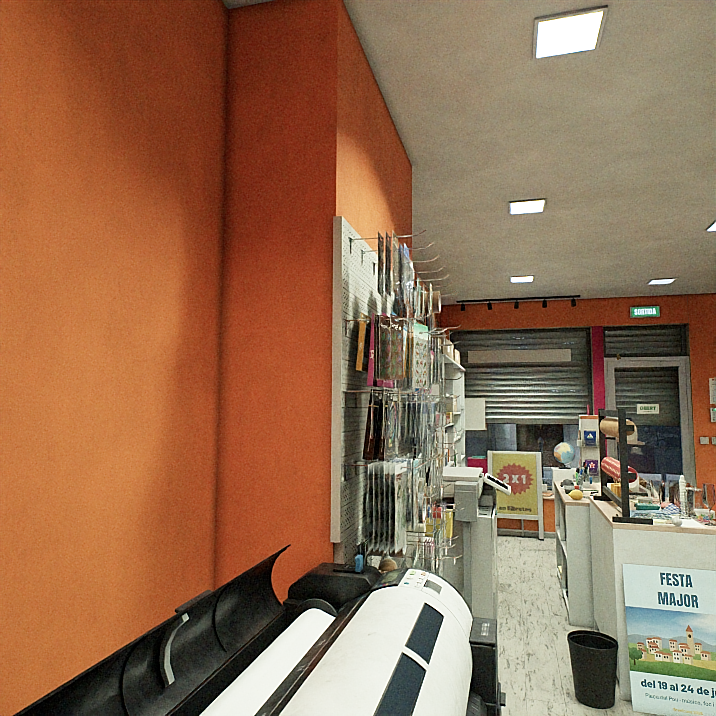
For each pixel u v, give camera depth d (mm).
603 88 2499
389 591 1450
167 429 1608
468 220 4247
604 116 2737
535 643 3747
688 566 3020
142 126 1528
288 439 1814
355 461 1865
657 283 6331
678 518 3077
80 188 1303
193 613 1184
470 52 2246
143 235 1520
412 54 2259
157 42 1603
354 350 1907
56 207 1234
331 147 1863
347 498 1798
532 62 2311
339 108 1897
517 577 5180
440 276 6069
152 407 1543
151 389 1540
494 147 3058
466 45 2203
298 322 1840
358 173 2120
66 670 1241
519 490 6790
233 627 1343
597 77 2417
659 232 4535
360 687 959
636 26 2100
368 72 2303
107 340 1378
